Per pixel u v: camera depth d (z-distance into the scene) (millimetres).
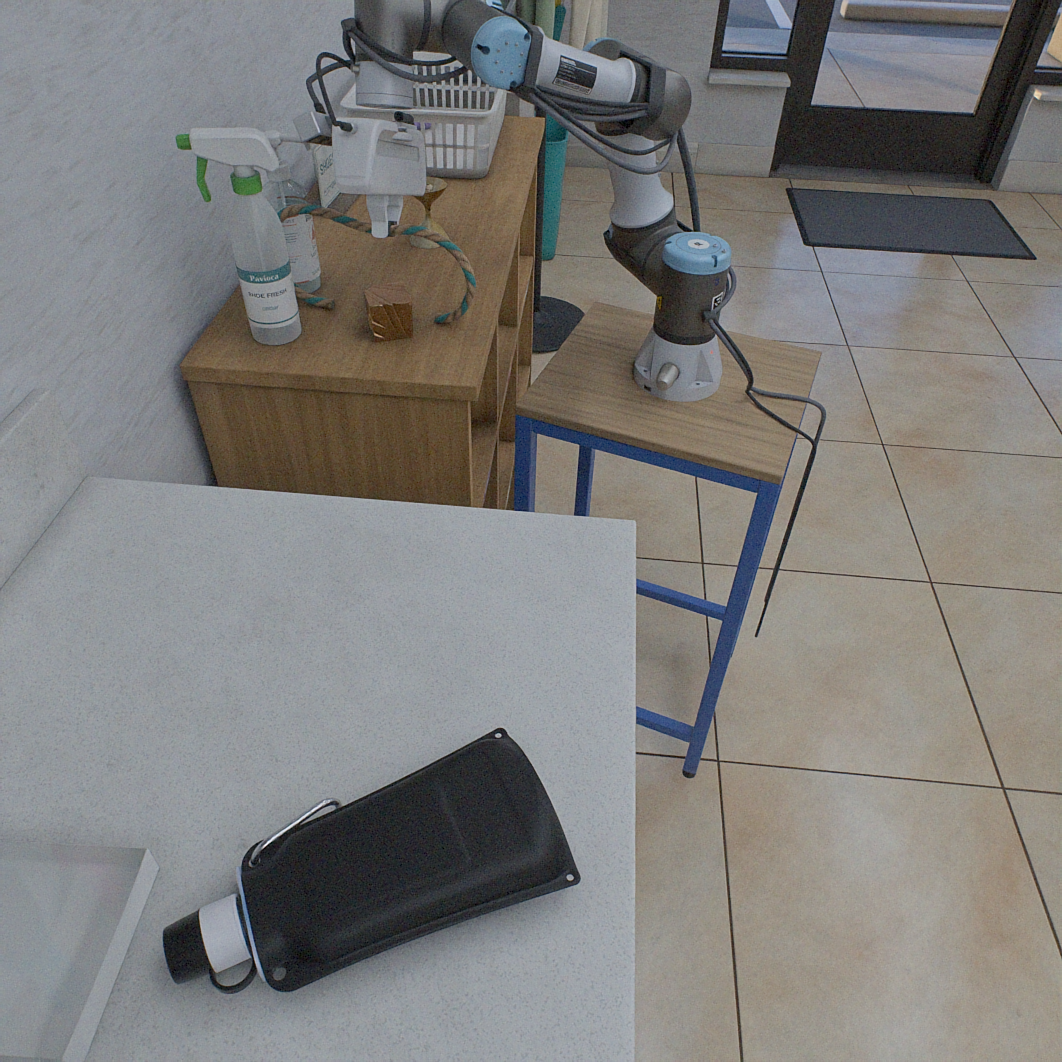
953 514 2161
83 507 779
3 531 699
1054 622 1897
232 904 483
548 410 1177
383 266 1162
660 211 1148
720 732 1664
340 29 1503
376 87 904
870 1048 1263
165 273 961
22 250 719
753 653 1812
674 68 3591
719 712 1699
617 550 753
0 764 584
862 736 1665
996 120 3718
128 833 549
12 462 703
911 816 1541
